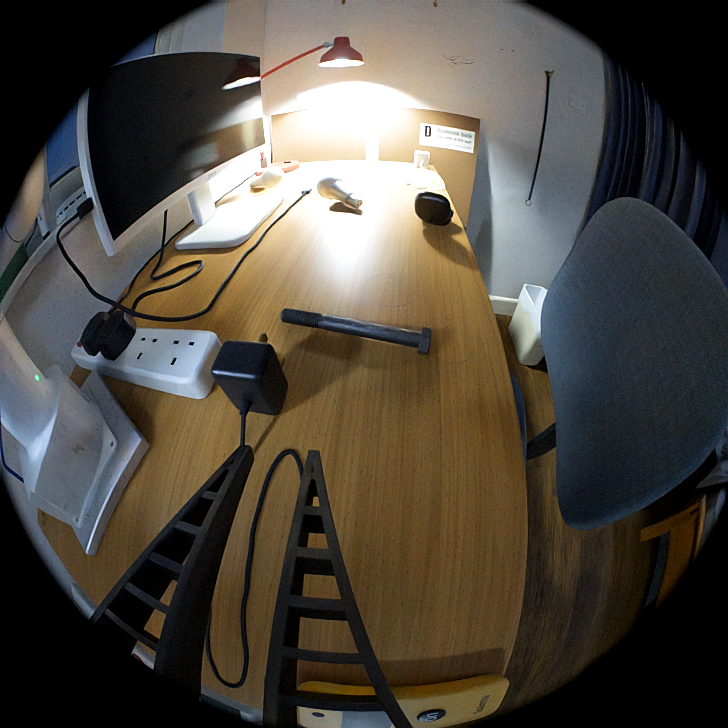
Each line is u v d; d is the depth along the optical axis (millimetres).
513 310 1339
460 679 68
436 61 487
